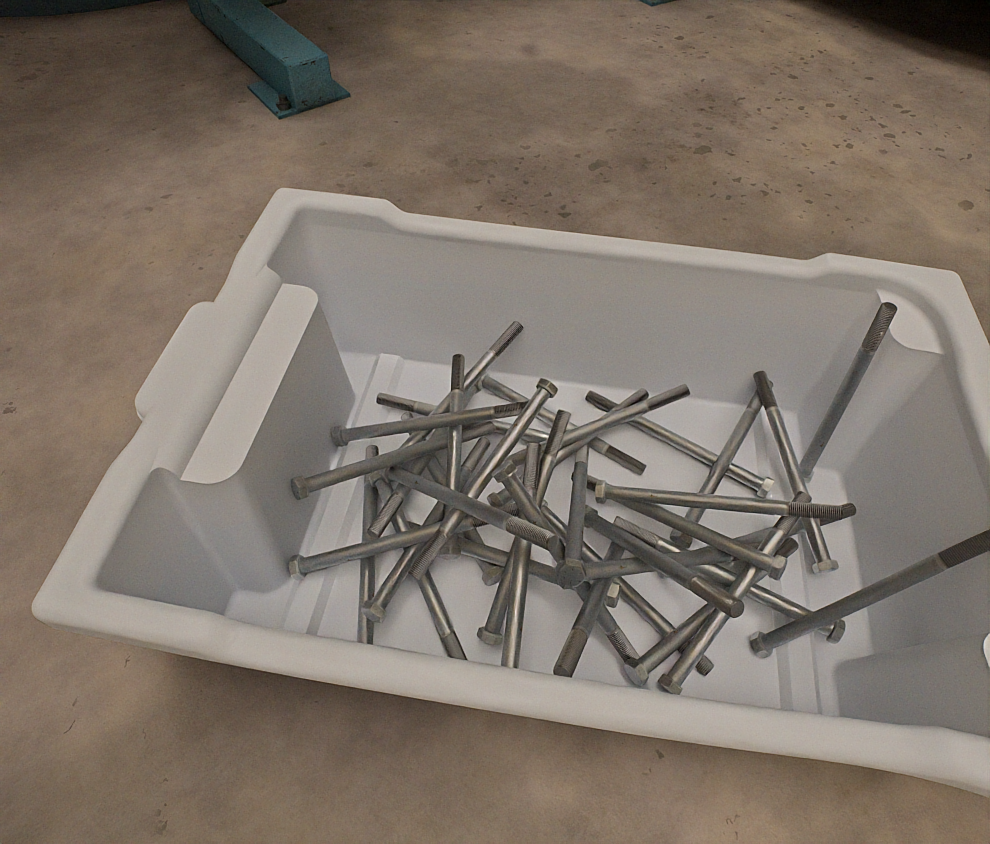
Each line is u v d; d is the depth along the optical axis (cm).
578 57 98.4
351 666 29.5
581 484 47.3
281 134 82.9
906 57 103.3
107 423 54.8
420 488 45.3
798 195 78.0
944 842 38.3
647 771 40.0
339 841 37.3
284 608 45.4
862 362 43.8
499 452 44.9
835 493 52.3
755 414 52.9
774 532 44.3
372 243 50.9
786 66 99.7
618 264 48.9
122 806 38.0
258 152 80.3
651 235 72.3
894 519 45.2
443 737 41.0
